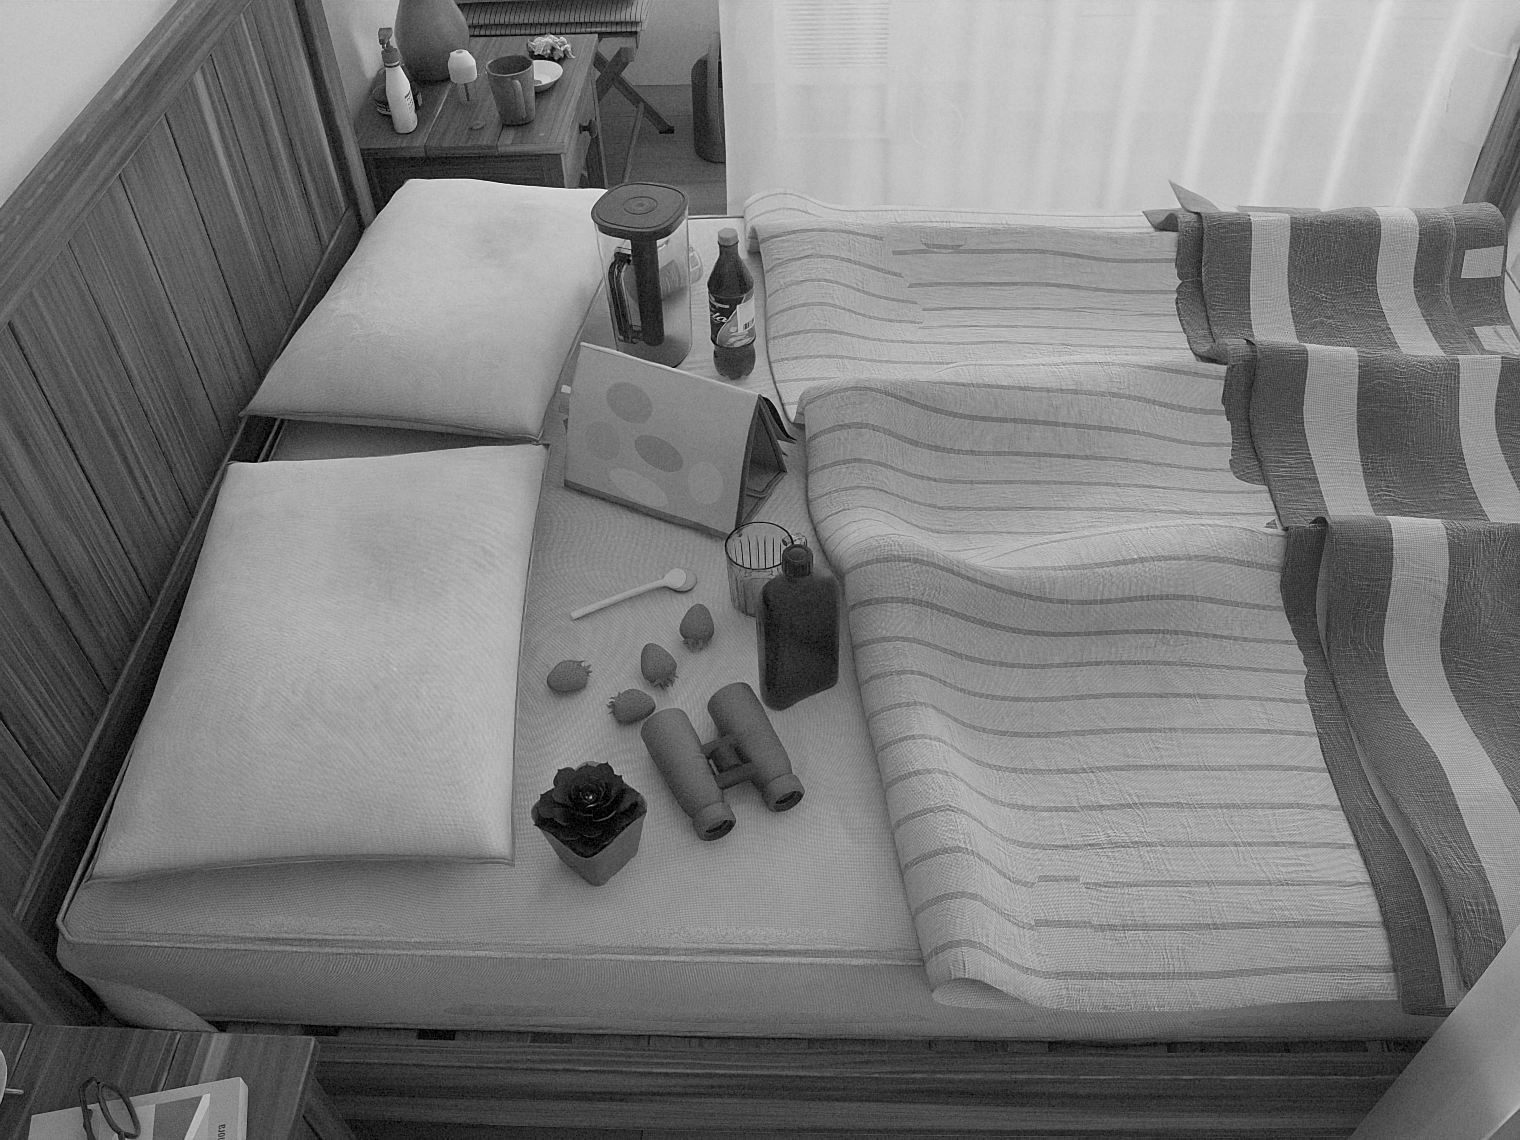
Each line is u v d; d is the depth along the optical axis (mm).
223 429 1760
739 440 1575
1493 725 1398
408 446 1797
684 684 1489
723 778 1348
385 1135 1655
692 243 2131
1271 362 1709
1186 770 1383
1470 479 1674
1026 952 1244
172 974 1328
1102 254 1971
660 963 1283
